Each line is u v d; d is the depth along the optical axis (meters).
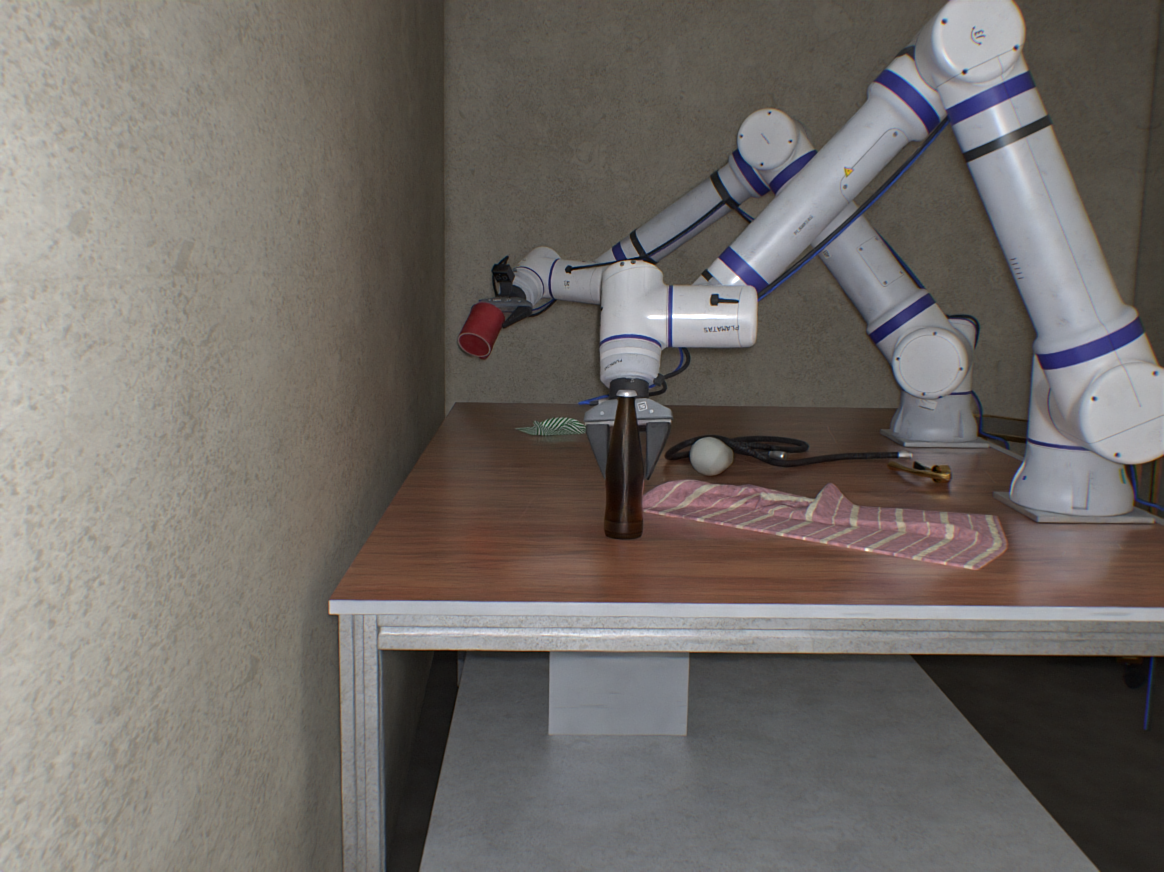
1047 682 3.577
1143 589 1.563
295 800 1.432
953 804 2.261
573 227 4.098
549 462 2.415
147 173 0.847
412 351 2.917
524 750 2.471
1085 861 2.056
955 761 2.453
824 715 2.685
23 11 0.635
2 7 0.609
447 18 3.964
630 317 1.837
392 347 2.464
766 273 1.961
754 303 1.829
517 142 4.041
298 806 1.452
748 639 1.487
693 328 1.838
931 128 1.912
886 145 1.907
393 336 2.482
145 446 0.848
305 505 1.482
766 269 1.957
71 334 0.707
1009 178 1.748
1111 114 4.130
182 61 0.931
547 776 2.351
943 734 2.590
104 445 0.764
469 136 4.030
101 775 0.764
